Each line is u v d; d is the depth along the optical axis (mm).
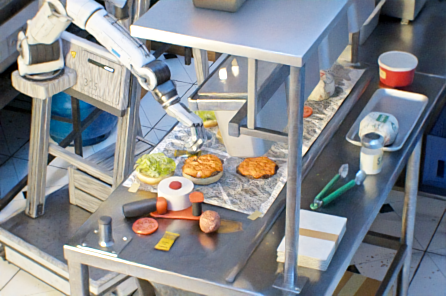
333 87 3982
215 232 3357
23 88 4198
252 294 3129
